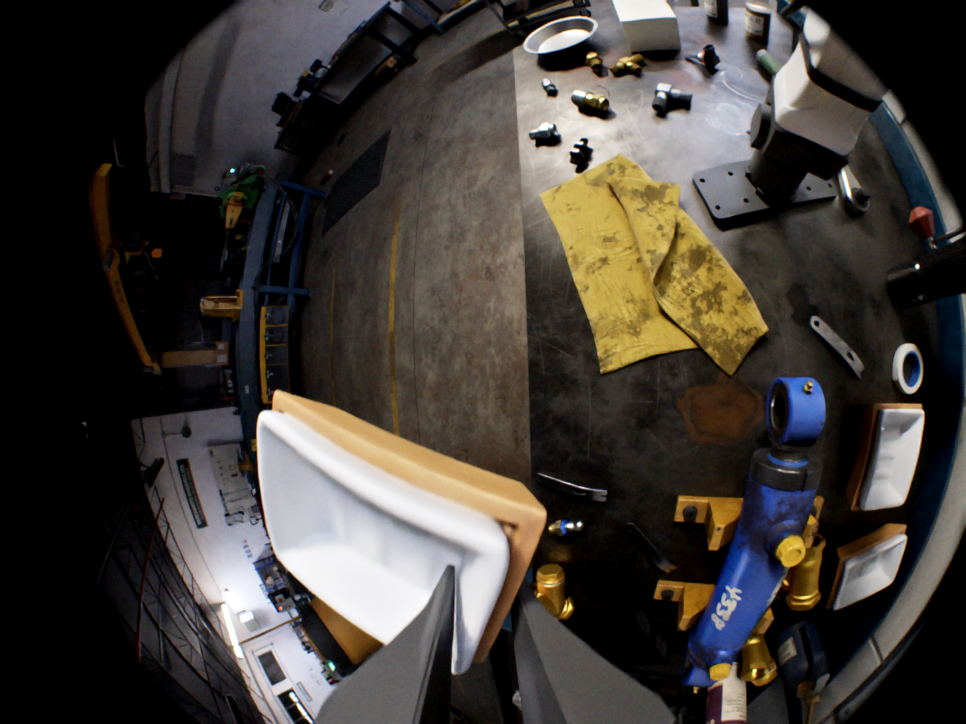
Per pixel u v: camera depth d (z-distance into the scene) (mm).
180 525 3029
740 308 216
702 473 254
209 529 3870
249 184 1797
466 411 1587
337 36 1254
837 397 163
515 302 1371
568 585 348
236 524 4715
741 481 230
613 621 311
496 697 554
